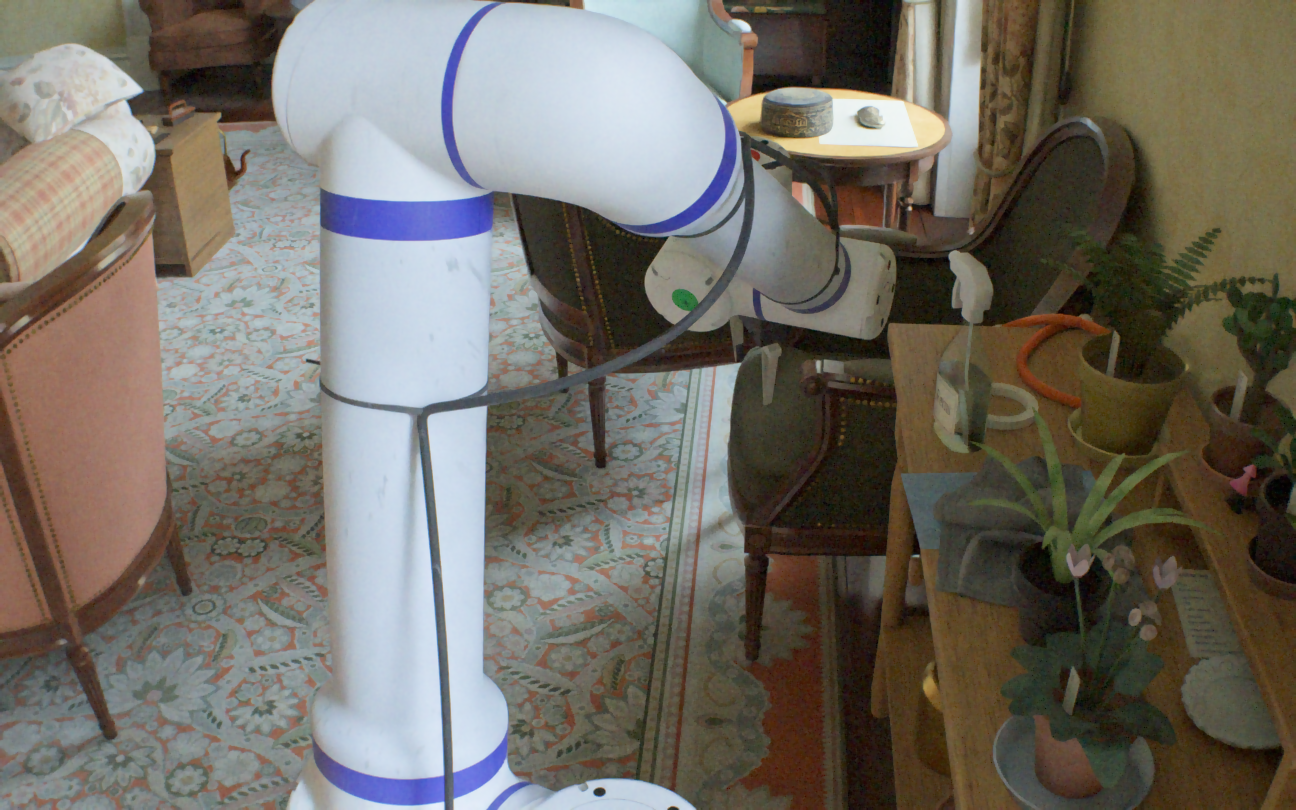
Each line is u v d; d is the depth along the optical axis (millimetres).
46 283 1644
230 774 2007
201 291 3730
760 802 1981
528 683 2231
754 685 2228
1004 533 1314
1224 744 1071
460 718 901
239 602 2417
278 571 2509
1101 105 2192
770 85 5671
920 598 2448
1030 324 1807
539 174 713
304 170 4702
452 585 859
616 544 2603
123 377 1870
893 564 1975
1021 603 1189
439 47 708
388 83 718
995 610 1253
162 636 2316
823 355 2478
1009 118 2373
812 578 2500
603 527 2655
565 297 2634
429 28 716
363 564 836
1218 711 1087
